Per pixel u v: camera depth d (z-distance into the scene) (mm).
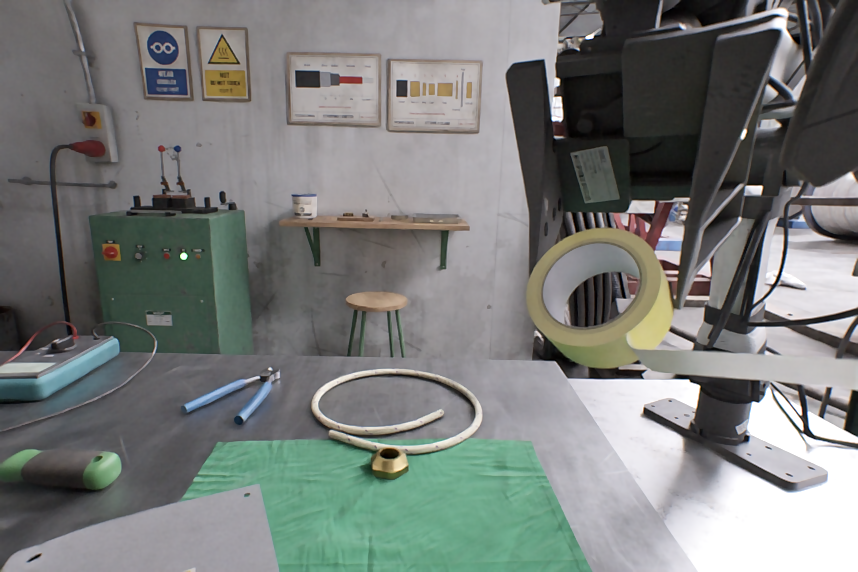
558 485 508
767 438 680
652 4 241
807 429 662
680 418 707
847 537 522
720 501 546
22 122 2380
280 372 768
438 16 2254
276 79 2322
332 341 2634
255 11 2253
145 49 2288
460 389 708
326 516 455
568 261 259
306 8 2248
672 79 241
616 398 787
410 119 2355
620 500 486
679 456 629
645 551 422
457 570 396
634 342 224
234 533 427
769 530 512
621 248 237
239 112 2358
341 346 2640
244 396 687
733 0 315
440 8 2246
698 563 461
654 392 812
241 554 404
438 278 2548
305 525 443
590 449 575
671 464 612
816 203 3614
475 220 2475
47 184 2370
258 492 481
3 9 2278
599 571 400
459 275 2543
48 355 724
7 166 2428
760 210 523
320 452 555
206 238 2001
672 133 258
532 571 397
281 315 2600
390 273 2543
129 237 2001
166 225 1989
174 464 529
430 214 2406
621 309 2665
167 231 1995
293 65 2300
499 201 2452
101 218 1983
